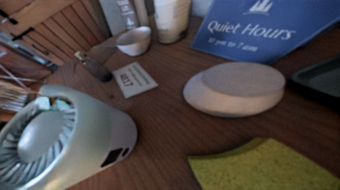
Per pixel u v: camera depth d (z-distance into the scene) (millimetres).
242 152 92
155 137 146
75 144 58
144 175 126
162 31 234
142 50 261
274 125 111
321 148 92
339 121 97
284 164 79
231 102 105
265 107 102
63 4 799
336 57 112
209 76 121
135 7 264
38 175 58
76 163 57
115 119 101
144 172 128
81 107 73
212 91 111
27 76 2413
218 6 153
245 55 156
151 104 179
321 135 96
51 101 92
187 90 146
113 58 317
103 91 244
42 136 74
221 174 88
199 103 131
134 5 259
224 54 178
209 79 119
